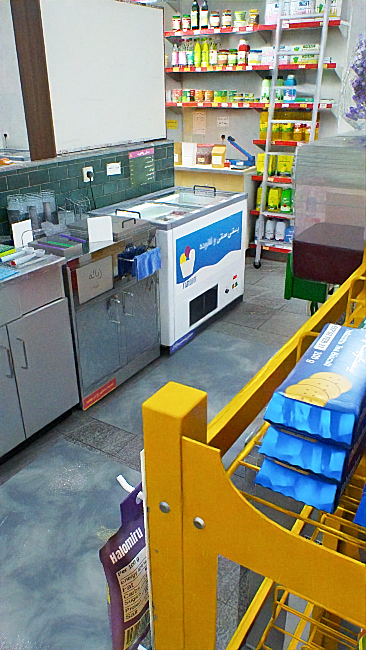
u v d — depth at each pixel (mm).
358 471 966
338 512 987
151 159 3733
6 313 2116
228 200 3521
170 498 343
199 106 4890
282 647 1363
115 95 3359
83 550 1930
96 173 3277
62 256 2394
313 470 332
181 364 3204
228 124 5112
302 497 349
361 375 352
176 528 351
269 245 5074
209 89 5066
